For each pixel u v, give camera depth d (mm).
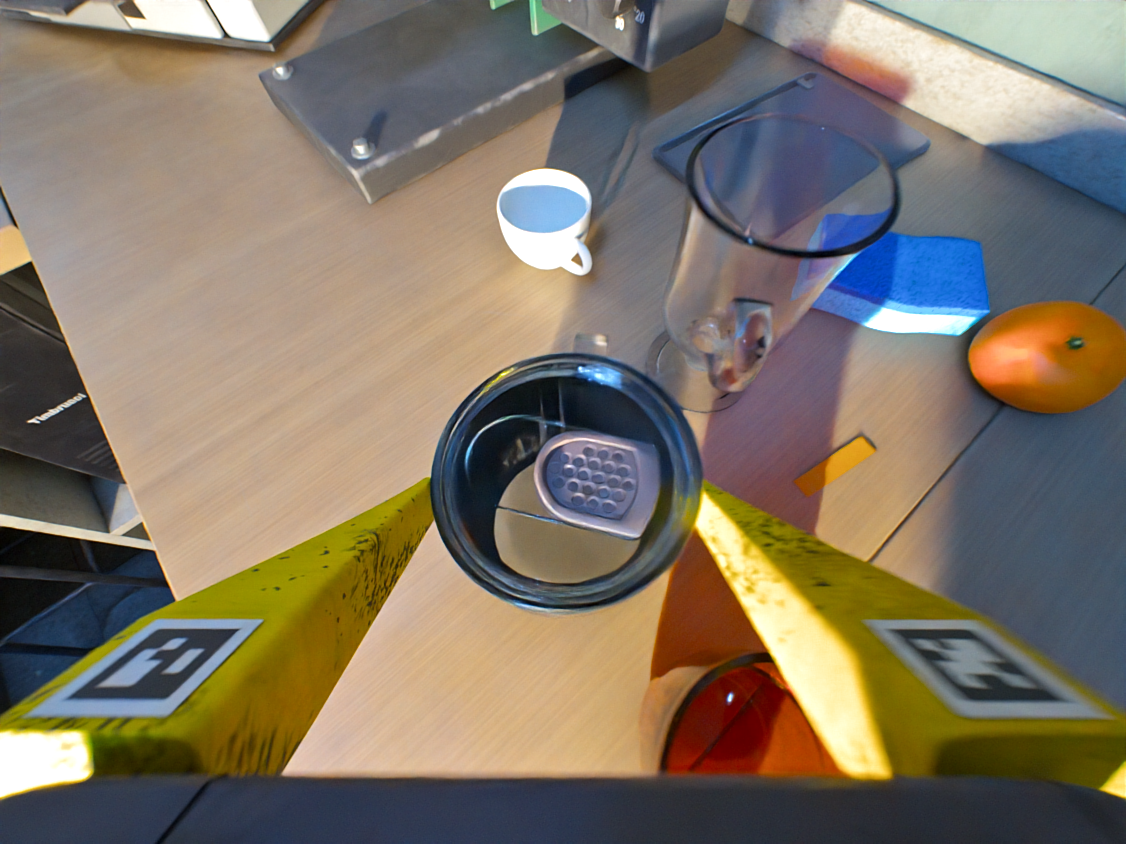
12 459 640
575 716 213
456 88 383
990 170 365
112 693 57
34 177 394
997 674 60
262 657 66
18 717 54
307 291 330
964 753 52
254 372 301
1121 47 305
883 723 60
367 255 343
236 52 473
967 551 240
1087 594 229
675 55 351
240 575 86
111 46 485
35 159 405
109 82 455
